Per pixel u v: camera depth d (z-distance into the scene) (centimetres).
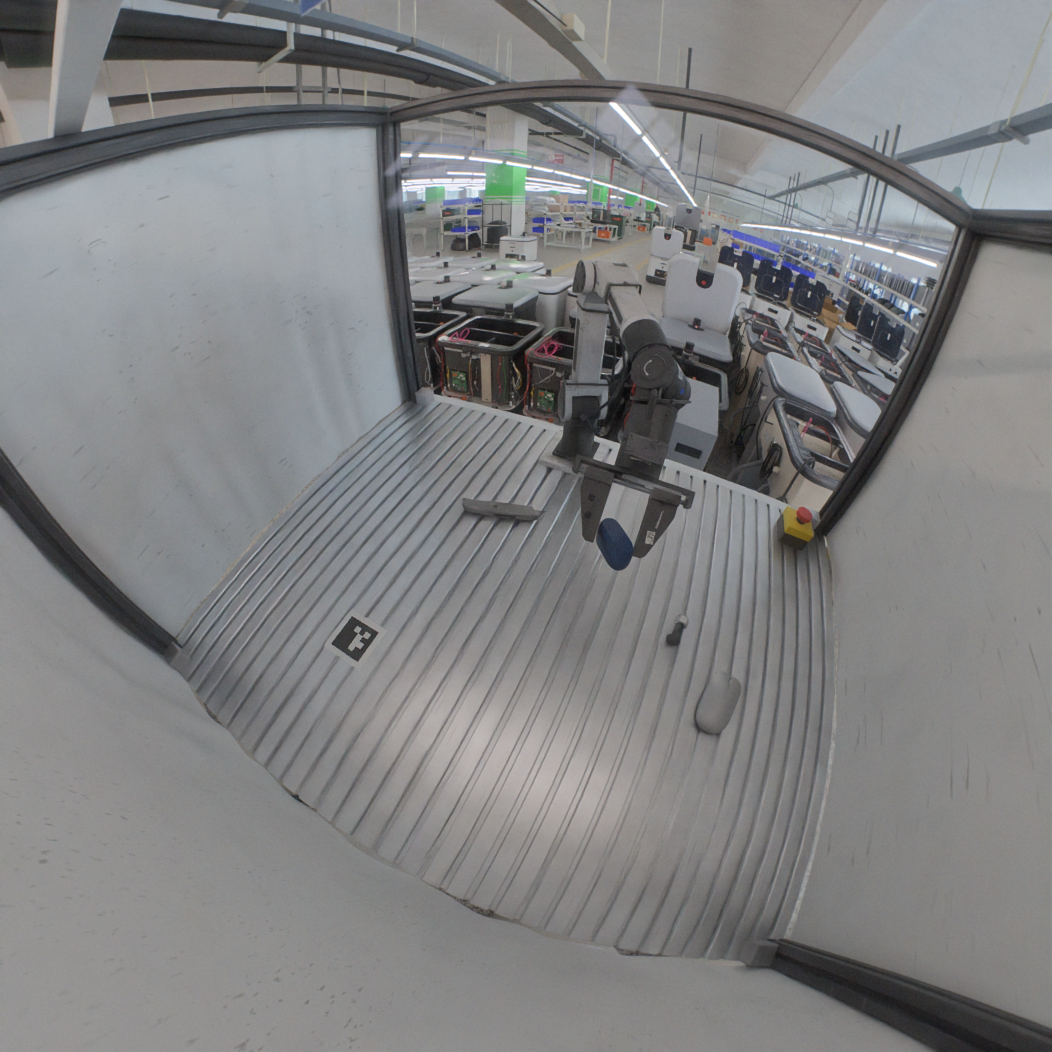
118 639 30.8
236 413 55.2
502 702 51.1
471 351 201.1
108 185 13.2
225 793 23.2
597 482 43.8
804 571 67.3
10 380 12.8
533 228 829.5
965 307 25.0
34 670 9.3
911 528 41.7
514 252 545.3
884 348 358.5
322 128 36.8
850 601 55.9
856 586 55.3
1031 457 15.5
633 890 32.2
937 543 34.2
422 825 38.4
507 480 83.3
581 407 74.8
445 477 82.0
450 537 71.0
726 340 220.4
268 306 51.7
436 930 20.7
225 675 49.2
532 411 221.9
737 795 40.2
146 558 43.3
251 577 62.8
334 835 33.9
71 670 14.6
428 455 88.3
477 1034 7.2
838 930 15.9
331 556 66.8
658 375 40.8
